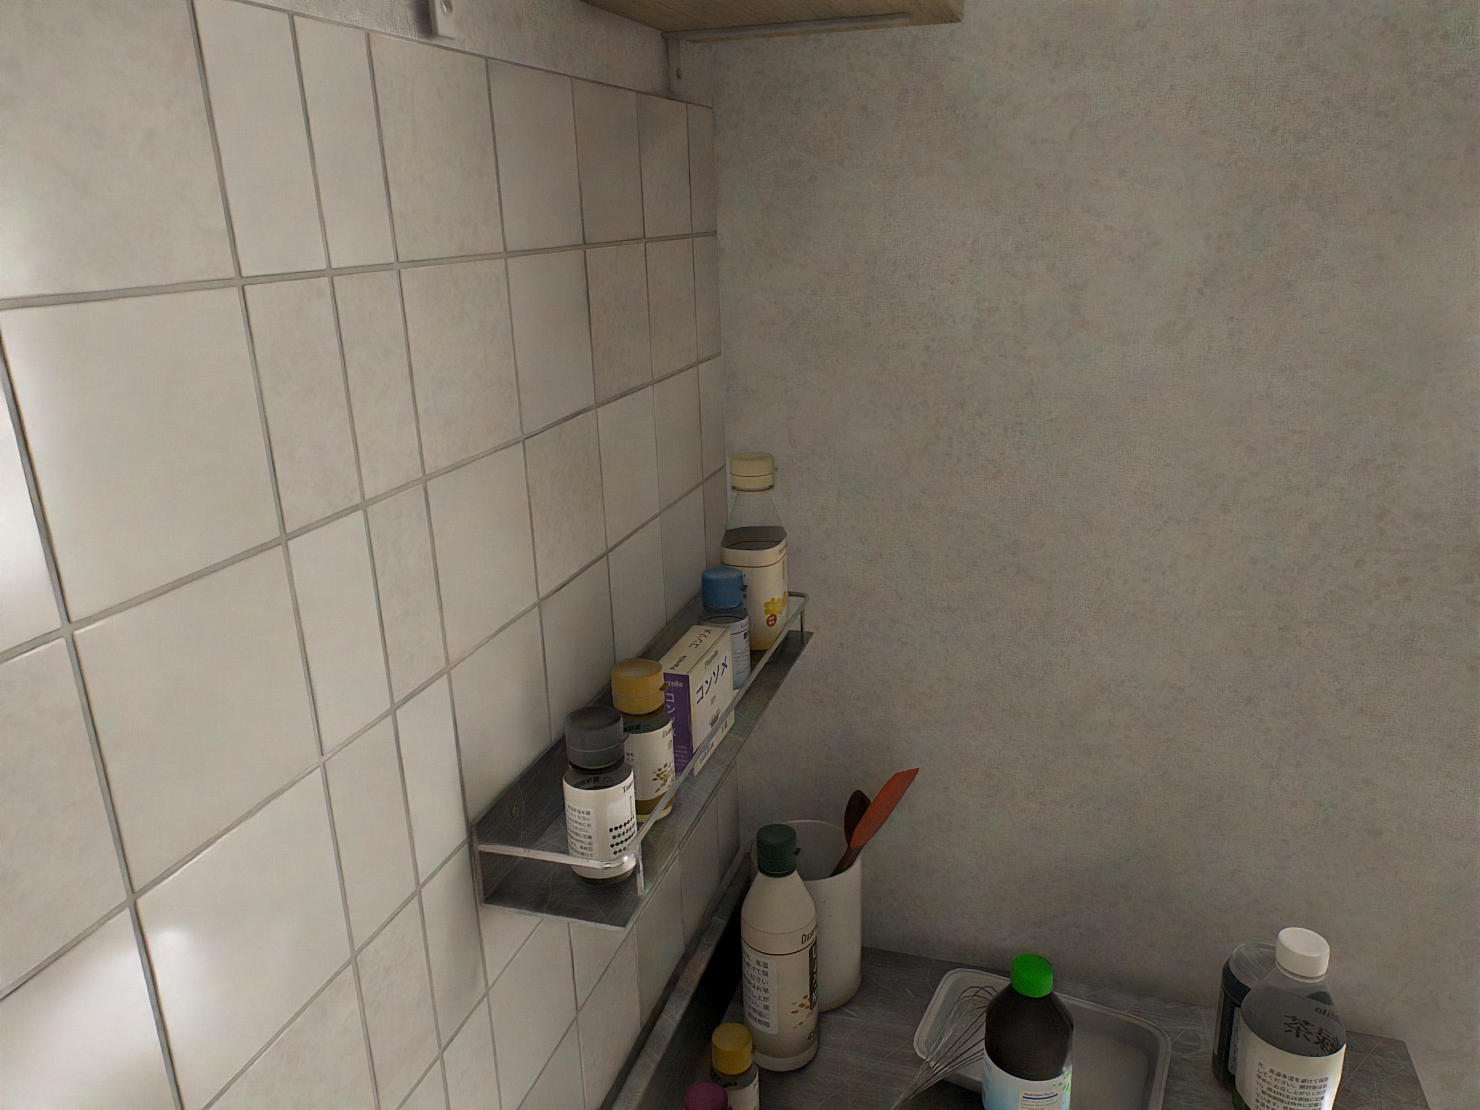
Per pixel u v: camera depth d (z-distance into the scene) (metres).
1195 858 1.021
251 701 0.440
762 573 0.898
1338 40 0.798
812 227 0.947
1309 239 0.841
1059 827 1.052
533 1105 0.711
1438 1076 1.018
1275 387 0.879
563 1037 0.750
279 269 0.440
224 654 0.424
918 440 0.976
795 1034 0.960
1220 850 1.012
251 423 0.430
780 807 1.138
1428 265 0.824
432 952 0.581
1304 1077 0.786
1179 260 0.871
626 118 0.751
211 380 0.409
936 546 1.002
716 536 0.999
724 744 0.796
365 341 0.494
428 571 0.554
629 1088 0.840
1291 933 0.800
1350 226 0.830
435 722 0.570
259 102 0.424
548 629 0.686
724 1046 0.865
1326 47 0.801
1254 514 0.913
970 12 0.861
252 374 0.429
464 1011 0.618
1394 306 0.838
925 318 0.942
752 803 1.147
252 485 0.433
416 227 0.526
